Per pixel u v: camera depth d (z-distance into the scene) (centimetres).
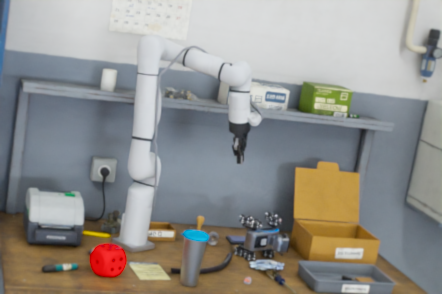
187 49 299.2
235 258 320.9
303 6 345.1
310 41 349.5
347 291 301.4
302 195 347.2
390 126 346.9
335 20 350.1
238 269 309.9
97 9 324.2
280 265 311.3
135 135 304.2
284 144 357.4
